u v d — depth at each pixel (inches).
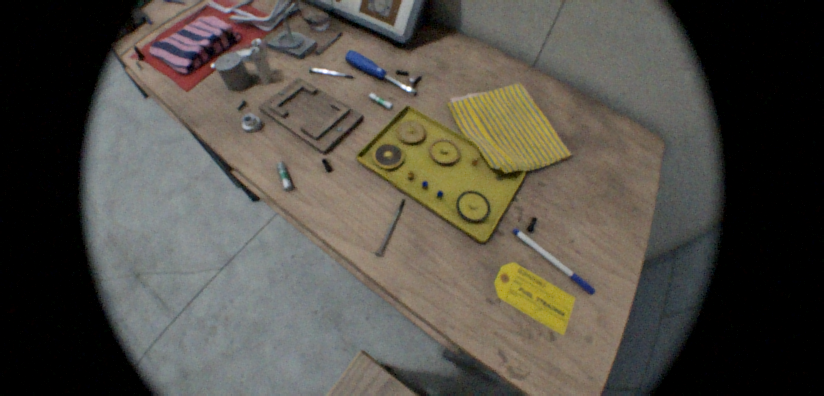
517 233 17.20
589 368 13.74
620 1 17.81
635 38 18.90
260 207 54.76
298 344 43.35
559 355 14.09
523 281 16.03
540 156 20.19
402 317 46.34
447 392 41.04
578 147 21.34
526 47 25.18
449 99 23.10
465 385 41.61
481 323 14.84
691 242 26.48
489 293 15.65
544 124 21.59
